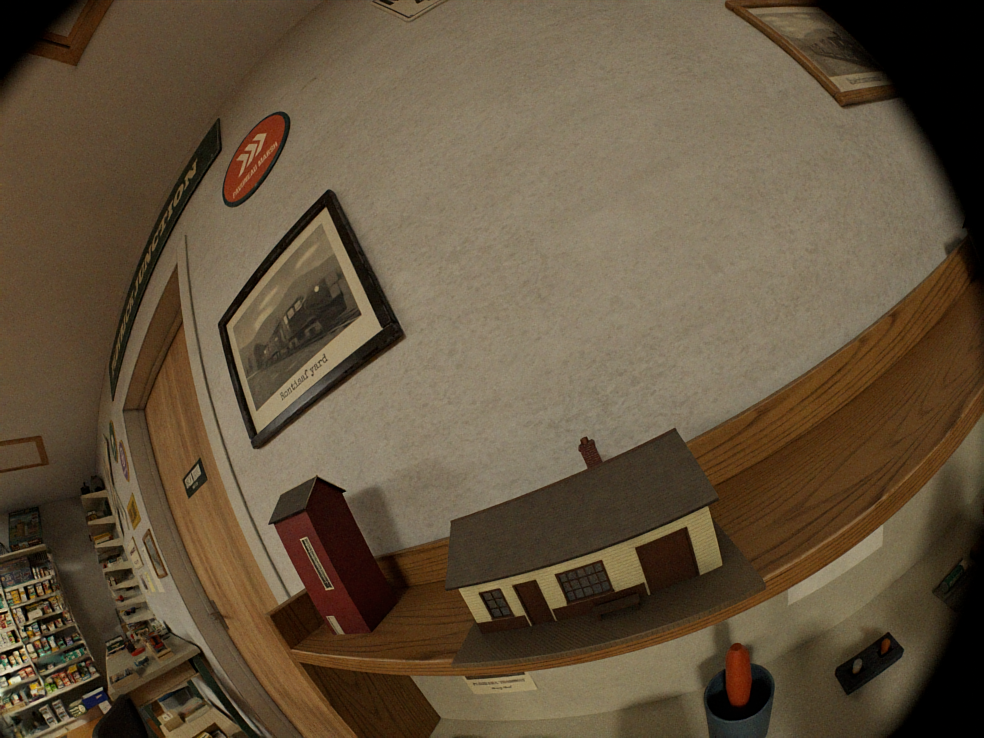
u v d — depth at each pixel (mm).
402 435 376
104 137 396
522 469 321
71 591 1760
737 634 202
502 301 313
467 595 200
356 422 403
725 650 206
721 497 198
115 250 799
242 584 827
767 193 175
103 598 2103
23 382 816
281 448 475
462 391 340
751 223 193
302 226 407
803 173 144
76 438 1584
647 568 150
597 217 262
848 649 99
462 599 276
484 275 317
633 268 255
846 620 128
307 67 412
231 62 463
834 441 134
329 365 408
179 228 654
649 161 228
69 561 1911
